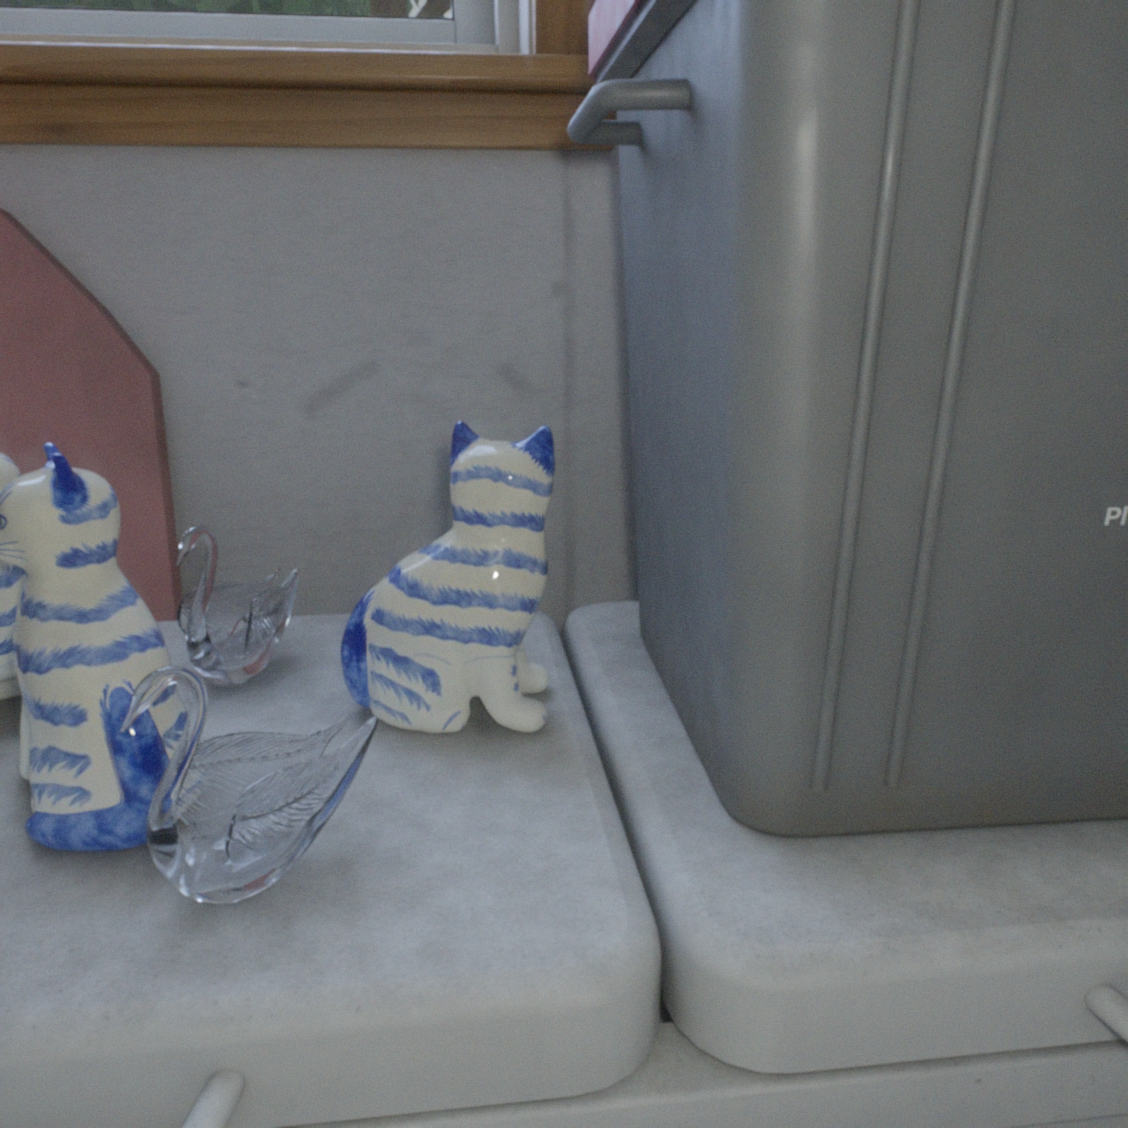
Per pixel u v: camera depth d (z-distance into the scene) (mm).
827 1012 374
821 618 406
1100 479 396
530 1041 360
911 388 374
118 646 439
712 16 372
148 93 824
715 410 419
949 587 407
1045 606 415
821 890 413
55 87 814
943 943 382
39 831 434
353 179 879
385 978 362
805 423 376
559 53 852
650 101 420
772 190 350
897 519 393
